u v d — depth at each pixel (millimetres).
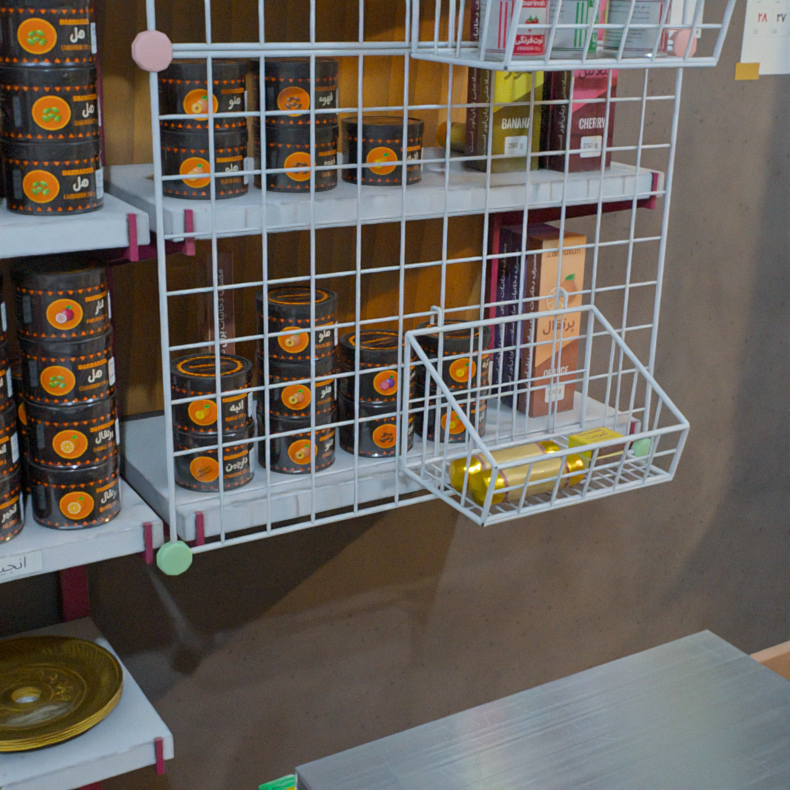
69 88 998
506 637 1857
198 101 1084
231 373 1188
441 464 1300
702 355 1894
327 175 1171
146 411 1428
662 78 1686
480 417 1359
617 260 1744
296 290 1259
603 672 734
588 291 1319
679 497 1965
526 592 1850
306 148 1149
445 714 1839
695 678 730
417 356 1351
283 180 1157
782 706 703
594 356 1777
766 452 2045
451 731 673
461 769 641
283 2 1364
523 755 654
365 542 1661
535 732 674
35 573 1095
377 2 1423
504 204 1241
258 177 1173
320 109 1143
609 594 1948
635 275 1770
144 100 1316
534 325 1404
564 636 1923
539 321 1397
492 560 1793
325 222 1127
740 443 2003
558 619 1904
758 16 1742
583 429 1364
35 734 1181
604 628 1967
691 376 1895
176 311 1409
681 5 1662
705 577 2061
